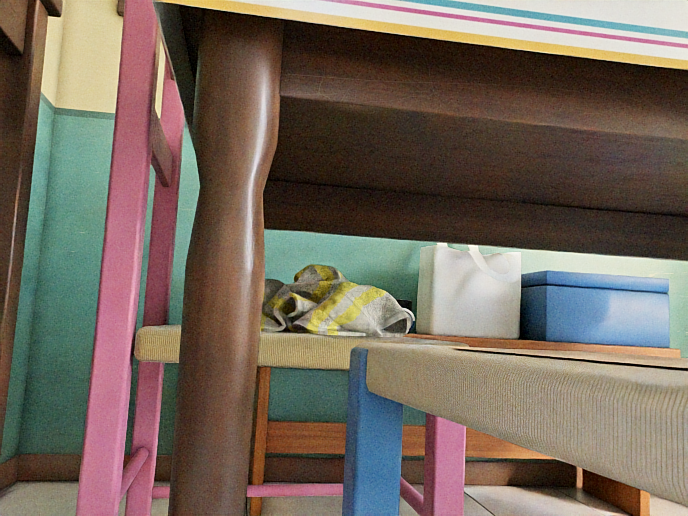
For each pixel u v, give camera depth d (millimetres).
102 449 593
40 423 1713
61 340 1742
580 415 213
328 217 1166
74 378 1738
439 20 449
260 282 456
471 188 1142
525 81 510
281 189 1157
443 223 1203
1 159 612
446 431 635
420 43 498
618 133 522
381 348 408
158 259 938
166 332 617
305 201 1162
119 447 598
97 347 600
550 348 1611
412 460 1865
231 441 431
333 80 483
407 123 801
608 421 200
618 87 524
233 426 432
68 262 1765
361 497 417
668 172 970
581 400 213
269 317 762
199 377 429
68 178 1786
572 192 1133
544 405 232
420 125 806
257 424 1495
